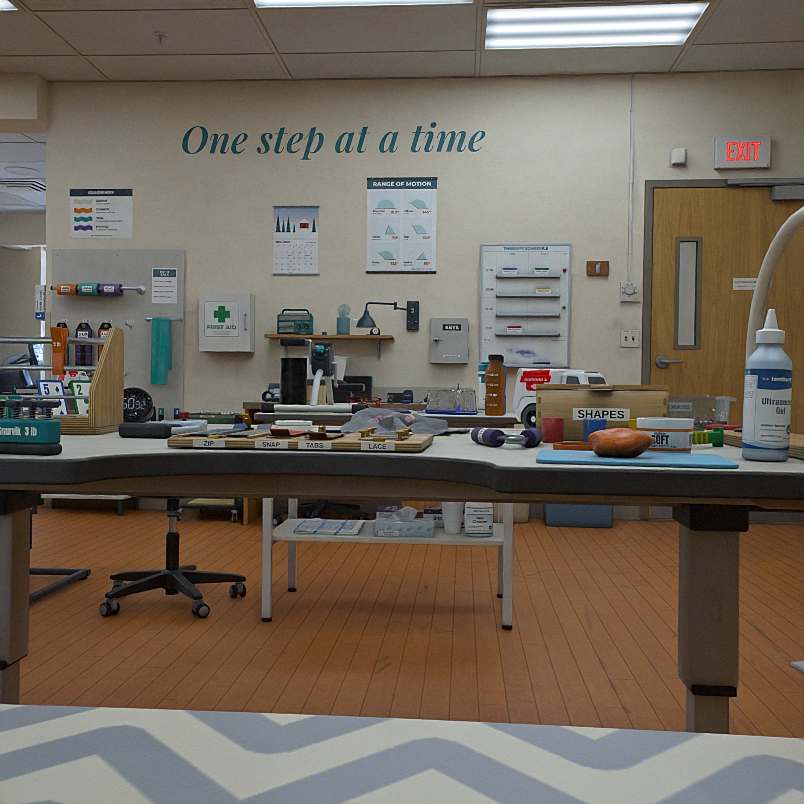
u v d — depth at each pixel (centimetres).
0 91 565.3
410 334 562.3
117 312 574.9
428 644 279.2
